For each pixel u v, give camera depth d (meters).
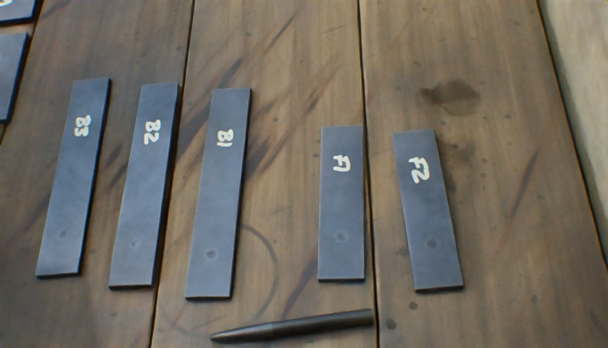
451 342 0.451
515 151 0.525
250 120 0.573
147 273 0.500
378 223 0.506
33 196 0.558
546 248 0.479
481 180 0.515
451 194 0.511
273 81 0.593
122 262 0.507
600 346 0.438
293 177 0.537
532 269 0.472
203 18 0.647
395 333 0.459
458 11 0.612
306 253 0.499
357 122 0.558
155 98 0.592
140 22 0.655
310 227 0.511
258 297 0.485
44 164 0.575
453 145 0.535
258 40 0.622
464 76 0.571
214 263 0.498
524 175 0.513
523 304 0.459
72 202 0.543
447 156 0.530
